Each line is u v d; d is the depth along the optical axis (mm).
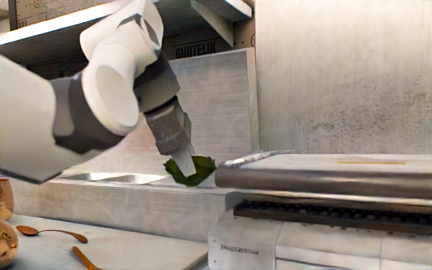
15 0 1427
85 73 361
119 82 392
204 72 963
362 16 797
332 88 844
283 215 567
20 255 738
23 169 337
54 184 1036
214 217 769
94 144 342
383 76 787
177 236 825
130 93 402
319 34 848
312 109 872
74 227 939
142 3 549
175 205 819
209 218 776
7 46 1120
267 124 935
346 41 819
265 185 481
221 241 577
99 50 513
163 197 835
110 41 512
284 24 888
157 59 585
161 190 836
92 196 958
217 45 992
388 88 785
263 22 914
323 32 843
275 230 555
